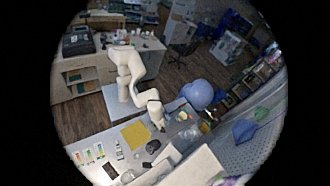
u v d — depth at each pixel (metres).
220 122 2.480
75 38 1.099
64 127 1.346
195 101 1.377
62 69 1.136
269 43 7.729
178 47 3.004
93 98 1.810
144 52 1.844
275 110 0.531
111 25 2.919
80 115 1.555
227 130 1.062
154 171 0.434
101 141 0.749
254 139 0.455
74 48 1.078
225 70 4.411
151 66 2.141
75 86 1.704
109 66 1.570
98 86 1.875
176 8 3.374
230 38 4.117
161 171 0.443
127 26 3.971
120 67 0.755
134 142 0.830
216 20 5.948
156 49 1.830
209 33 5.825
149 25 4.717
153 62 2.082
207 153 0.240
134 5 3.787
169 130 0.998
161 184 0.173
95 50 1.265
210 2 4.607
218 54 4.760
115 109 0.983
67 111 1.503
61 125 1.339
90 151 0.678
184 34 3.963
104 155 0.698
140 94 0.545
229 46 4.250
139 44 1.753
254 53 9.435
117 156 0.709
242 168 0.326
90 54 1.249
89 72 1.644
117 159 0.698
